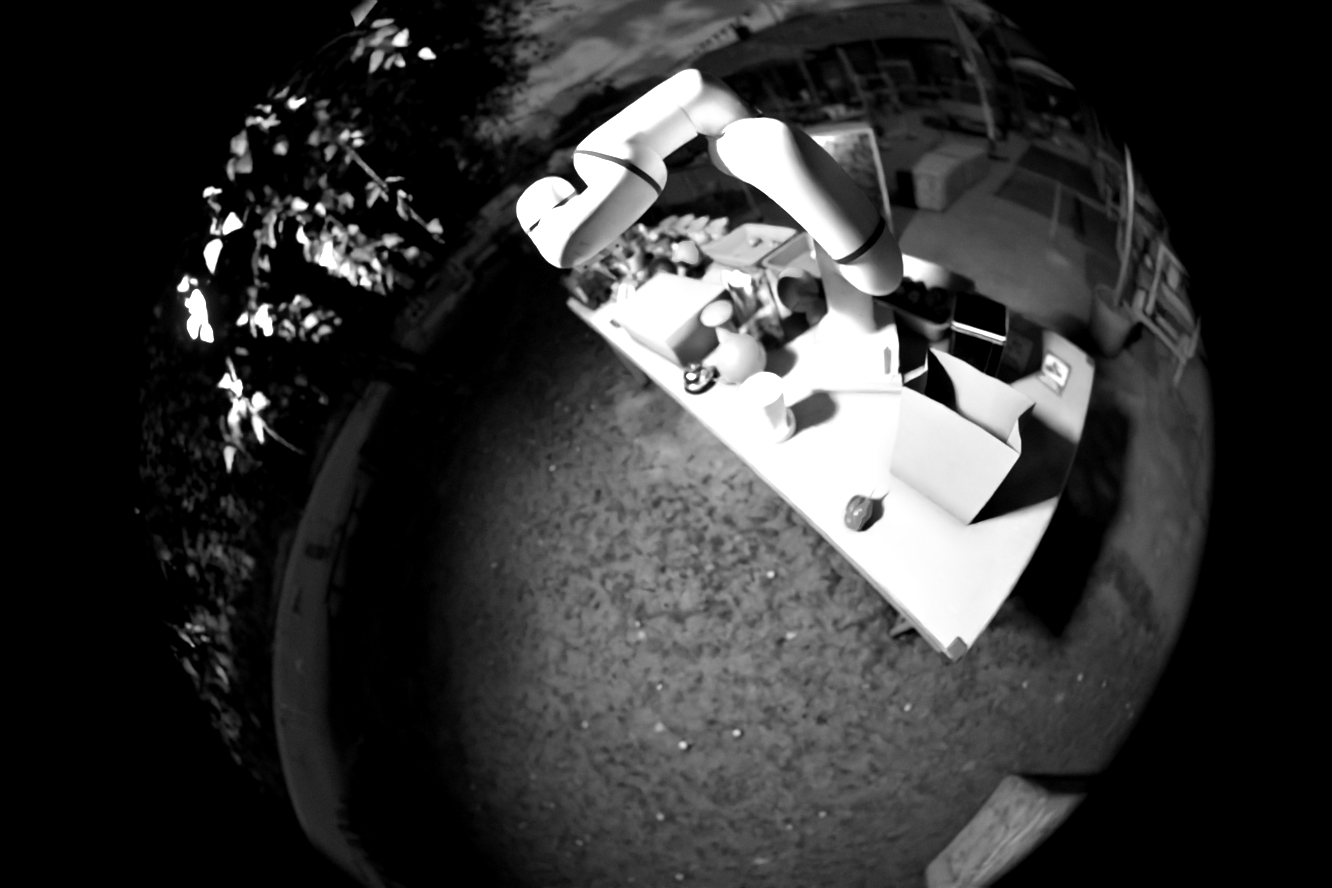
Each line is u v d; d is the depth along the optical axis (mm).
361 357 2021
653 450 1687
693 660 1046
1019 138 1830
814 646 898
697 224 1179
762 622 1023
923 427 314
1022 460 330
